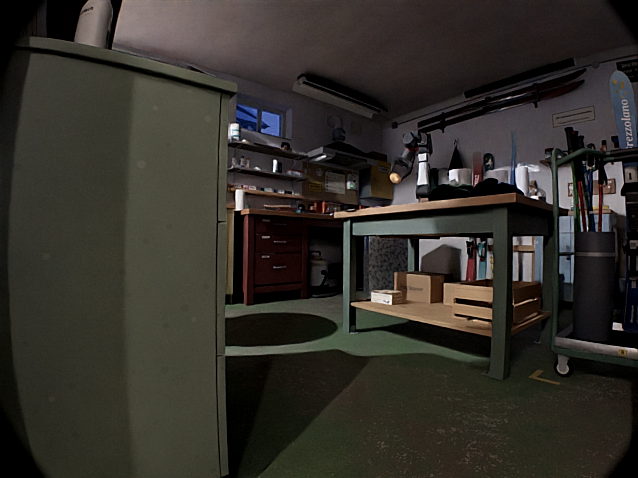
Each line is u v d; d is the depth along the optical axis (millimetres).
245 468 744
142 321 537
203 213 606
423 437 884
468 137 3731
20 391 415
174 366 568
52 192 455
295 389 1207
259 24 2518
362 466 762
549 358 1478
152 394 542
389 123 4661
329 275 4108
